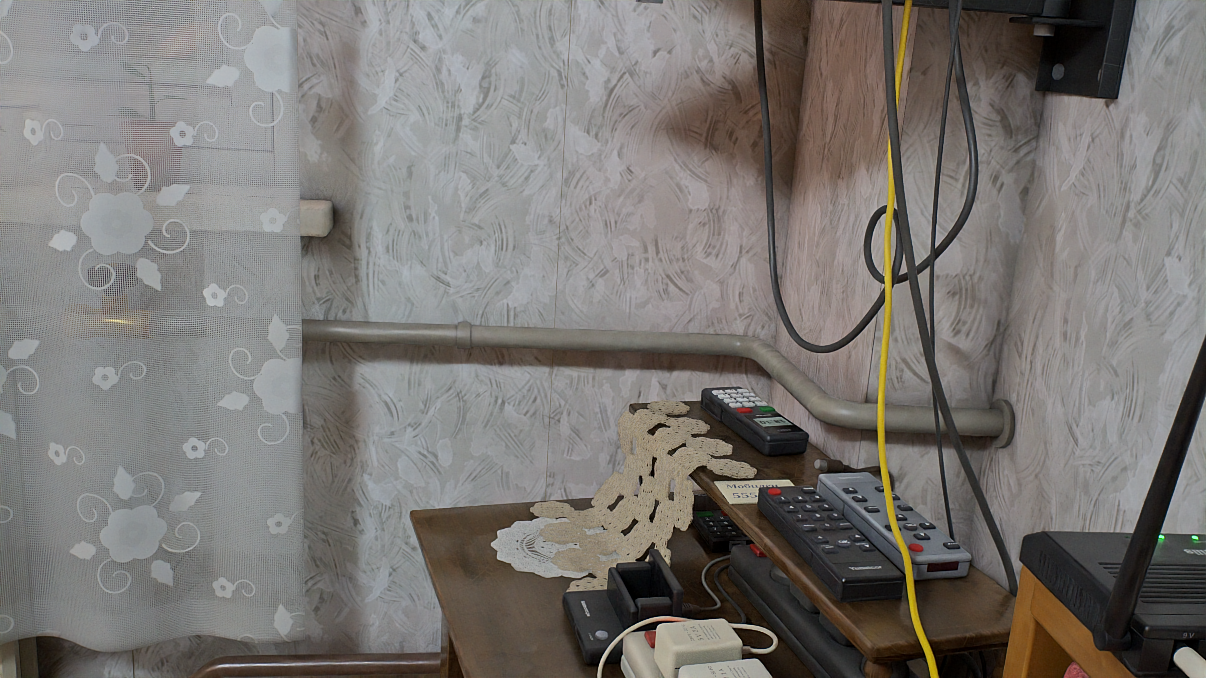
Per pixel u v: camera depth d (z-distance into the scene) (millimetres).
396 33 1296
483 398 1428
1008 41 1019
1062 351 987
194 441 1296
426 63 1309
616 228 1385
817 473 1094
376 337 1323
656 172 1371
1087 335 948
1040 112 1040
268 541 1317
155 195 1210
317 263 1360
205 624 1359
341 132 1321
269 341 1380
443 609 1027
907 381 1101
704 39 1334
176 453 1407
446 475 1451
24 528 1300
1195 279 809
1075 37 978
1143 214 875
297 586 1344
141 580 1448
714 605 1061
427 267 1374
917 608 841
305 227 1288
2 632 1316
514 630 994
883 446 886
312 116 1312
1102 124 937
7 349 1286
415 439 1434
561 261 1389
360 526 1459
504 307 1398
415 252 1368
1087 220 954
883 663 810
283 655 1441
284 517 1312
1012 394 1075
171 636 1349
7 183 1197
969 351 1098
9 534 1293
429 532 1173
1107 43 903
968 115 865
